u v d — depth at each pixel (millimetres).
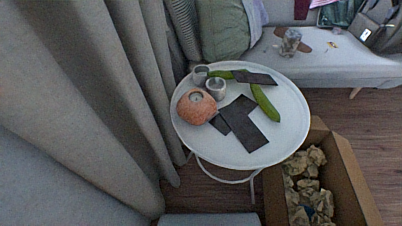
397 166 919
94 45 273
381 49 826
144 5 428
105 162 343
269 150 479
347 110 1173
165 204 855
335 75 867
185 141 507
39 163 292
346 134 1056
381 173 900
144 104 417
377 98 1229
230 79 673
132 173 457
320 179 855
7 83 178
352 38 975
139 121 425
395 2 728
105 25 260
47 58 209
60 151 269
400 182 867
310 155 809
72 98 247
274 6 1075
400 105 1179
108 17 268
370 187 860
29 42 187
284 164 799
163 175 819
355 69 840
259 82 604
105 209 475
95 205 434
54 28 275
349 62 845
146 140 532
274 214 655
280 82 650
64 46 299
